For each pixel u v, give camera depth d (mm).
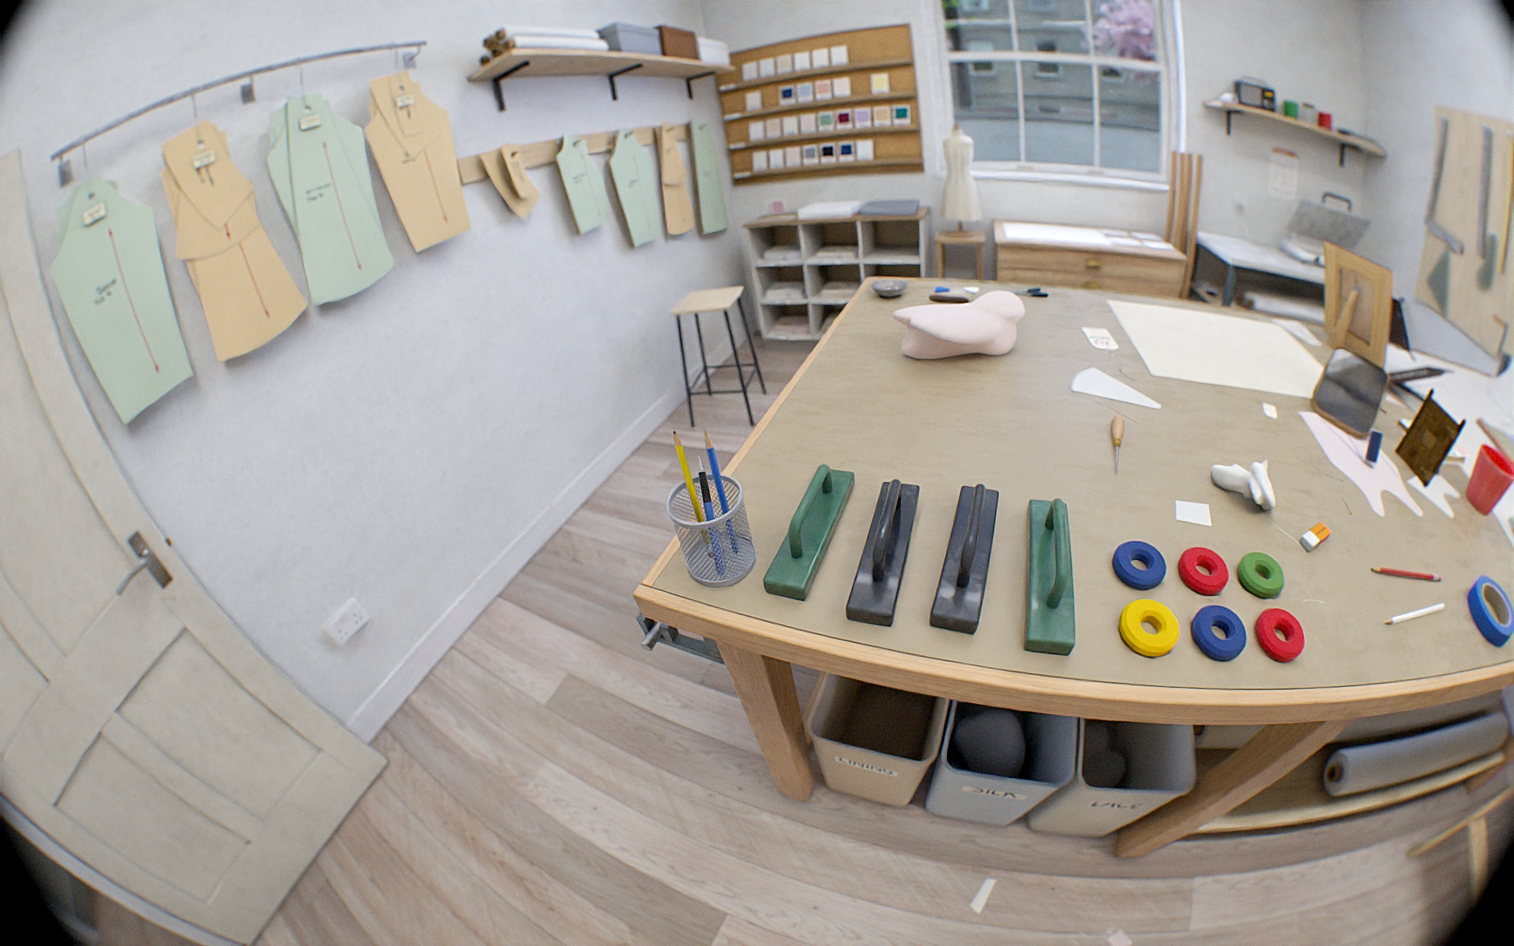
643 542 1905
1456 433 243
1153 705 308
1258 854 486
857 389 846
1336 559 324
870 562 492
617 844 937
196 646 606
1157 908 522
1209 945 372
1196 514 460
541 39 1286
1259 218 1742
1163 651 332
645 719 1255
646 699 1312
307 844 735
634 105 2121
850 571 514
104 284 389
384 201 1153
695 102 2584
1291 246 1533
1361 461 415
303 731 844
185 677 555
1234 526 427
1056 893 659
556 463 2023
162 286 545
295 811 741
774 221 2751
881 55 2251
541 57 1321
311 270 933
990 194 2483
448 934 663
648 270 2452
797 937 712
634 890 831
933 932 667
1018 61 2058
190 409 699
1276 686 259
